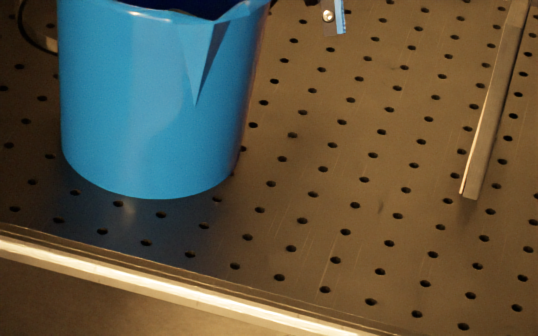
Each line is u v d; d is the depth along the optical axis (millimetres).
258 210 1768
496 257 1741
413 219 1779
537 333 1647
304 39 2065
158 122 1679
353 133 1903
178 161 1722
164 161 1717
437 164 1871
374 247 1730
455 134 1927
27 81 1911
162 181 1736
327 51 2048
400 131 1918
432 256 1741
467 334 1632
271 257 1695
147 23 1594
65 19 1663
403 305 1657
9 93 1886
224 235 1716
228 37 1635
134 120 1679
